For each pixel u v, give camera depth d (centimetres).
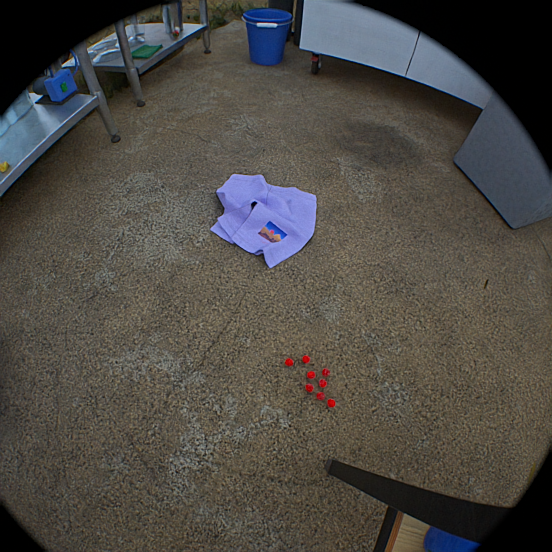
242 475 57.9
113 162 95.9
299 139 101.7
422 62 93.9
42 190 90.7
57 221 84.8
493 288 77.5
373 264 79.7
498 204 87.4
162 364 67.2
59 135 76.5
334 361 68.2
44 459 57.4
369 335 71.0
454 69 89.5
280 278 77.3
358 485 39.1
